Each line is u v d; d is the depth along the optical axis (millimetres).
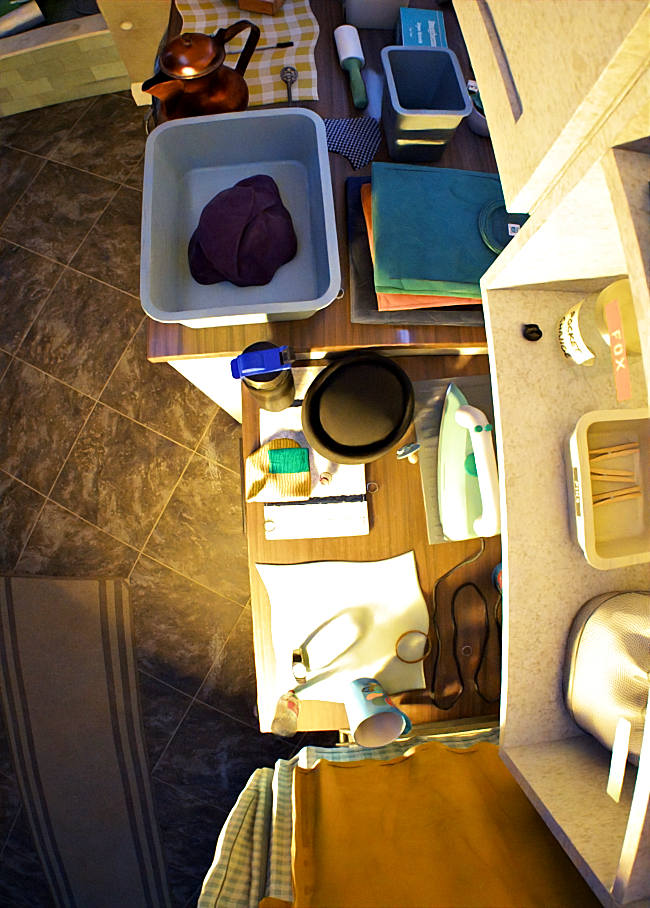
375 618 941
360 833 495
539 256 469
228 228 816
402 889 389
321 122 775
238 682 1834
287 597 946
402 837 484
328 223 764
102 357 1906
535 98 323
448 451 907
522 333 561
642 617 432
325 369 907
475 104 858
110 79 1886
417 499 953
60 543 1870
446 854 435
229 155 873
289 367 711
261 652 941
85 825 1798
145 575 1860
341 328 886
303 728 932
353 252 861
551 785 440
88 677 1836
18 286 1929
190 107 790
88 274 1926
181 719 1828
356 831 500
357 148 895
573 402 556
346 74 917
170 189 855
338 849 463
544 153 331
